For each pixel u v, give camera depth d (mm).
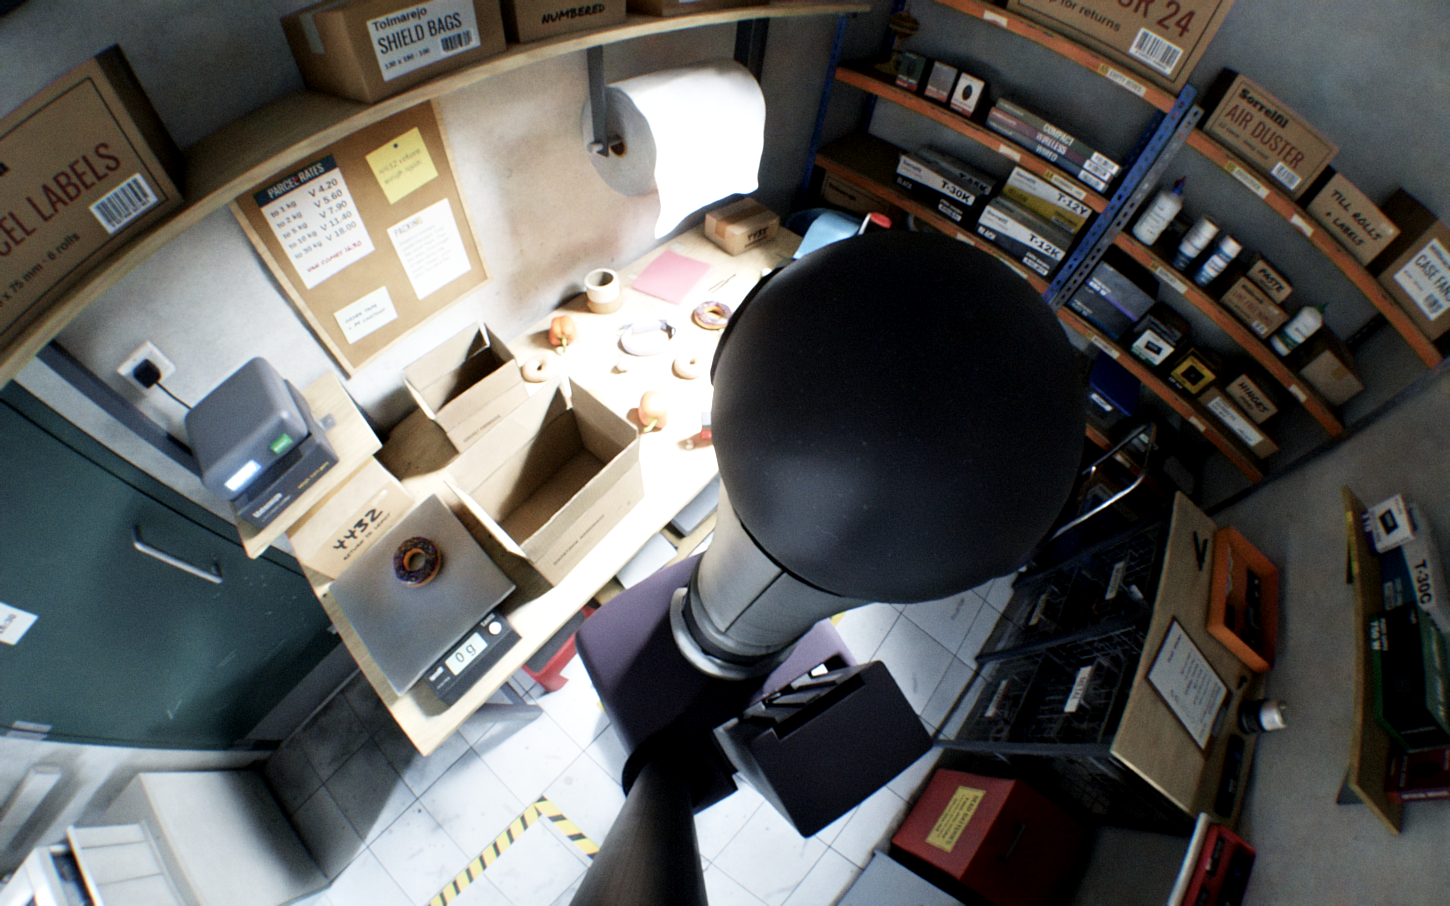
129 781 694
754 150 1012
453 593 836
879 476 82
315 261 673
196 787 866
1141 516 1758
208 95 371
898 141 1896
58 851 378
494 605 838
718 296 1373
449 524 905
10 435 313
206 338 573
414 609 810
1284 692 729
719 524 190
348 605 793
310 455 651
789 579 137
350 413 773
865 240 97
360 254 741
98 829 496
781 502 96
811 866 1321
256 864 849
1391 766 322
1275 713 660
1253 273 957
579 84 869
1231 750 708
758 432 96
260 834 960
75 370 369
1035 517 84
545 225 1083
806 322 89
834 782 325
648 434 1115
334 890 1058
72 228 204
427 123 679
